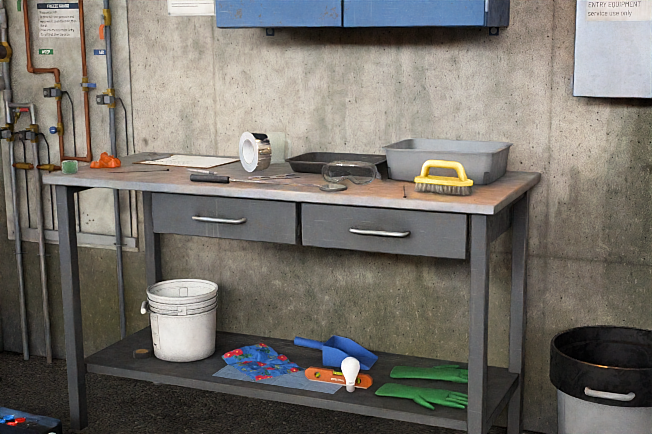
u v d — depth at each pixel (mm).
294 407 3675
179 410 3658
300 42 3509
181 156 3649
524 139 3259
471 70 3286
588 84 3004
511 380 3251
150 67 3770
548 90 3199
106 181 3184
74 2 3837
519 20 3194
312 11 3145
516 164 3285
